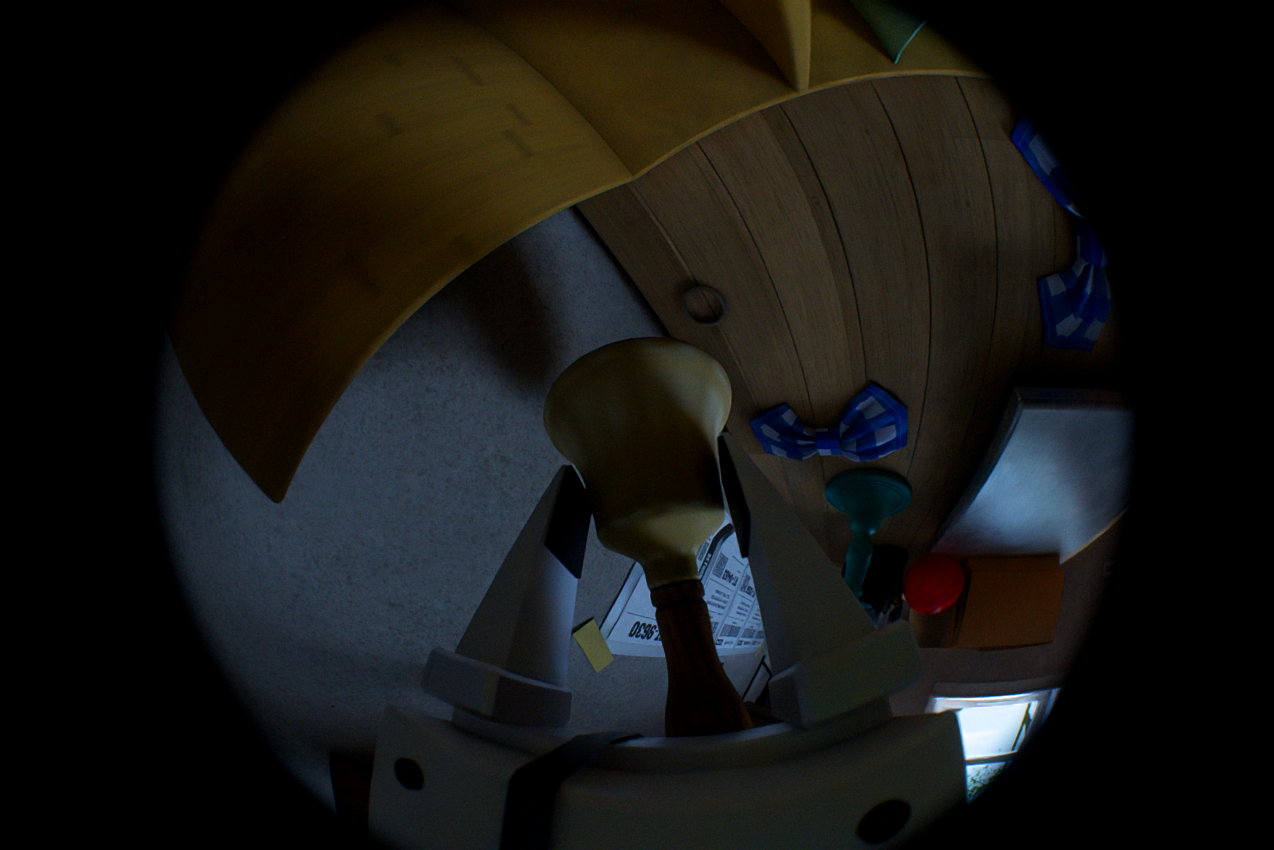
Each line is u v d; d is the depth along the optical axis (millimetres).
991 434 88
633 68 54
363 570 77
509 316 136
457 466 118
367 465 85
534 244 142
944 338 90
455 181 53
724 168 93
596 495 86
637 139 89
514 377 140
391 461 94
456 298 114
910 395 131
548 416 104
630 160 100
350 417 79
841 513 291
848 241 92
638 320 206
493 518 131
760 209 103
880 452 169
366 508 83
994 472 80
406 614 88
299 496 57
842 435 186
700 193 109
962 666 339
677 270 157
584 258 169
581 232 165
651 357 89
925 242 65
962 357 88
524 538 68
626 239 152
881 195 64
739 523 66
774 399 207
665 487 76
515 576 57
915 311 94
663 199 120
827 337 141
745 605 376
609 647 183
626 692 196
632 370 88
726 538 310
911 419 142
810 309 134
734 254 131
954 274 64
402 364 97
